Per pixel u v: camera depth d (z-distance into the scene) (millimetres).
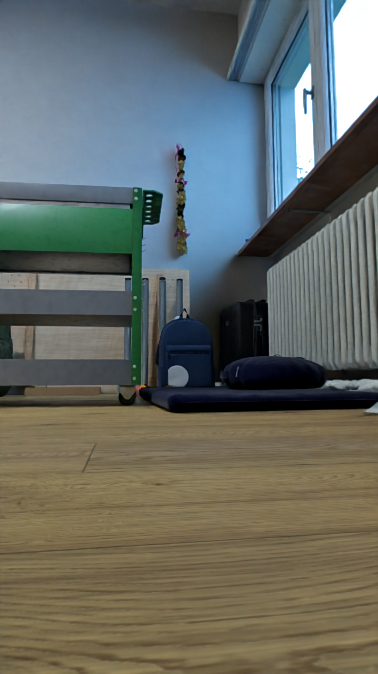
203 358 2323
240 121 3065
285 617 171
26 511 309
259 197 3029
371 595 188
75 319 1587
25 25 2904
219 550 238
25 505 324
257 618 170
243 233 2985
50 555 232
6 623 168
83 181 2856
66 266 1708
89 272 1806
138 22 3026
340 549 238
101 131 2908
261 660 145
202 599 185
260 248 2791
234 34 3127
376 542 248
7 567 218
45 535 262
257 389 1590
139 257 1513
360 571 211
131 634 160
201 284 2905
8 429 809
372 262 1447
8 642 156
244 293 2943
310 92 2234
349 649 151
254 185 3033
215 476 416
